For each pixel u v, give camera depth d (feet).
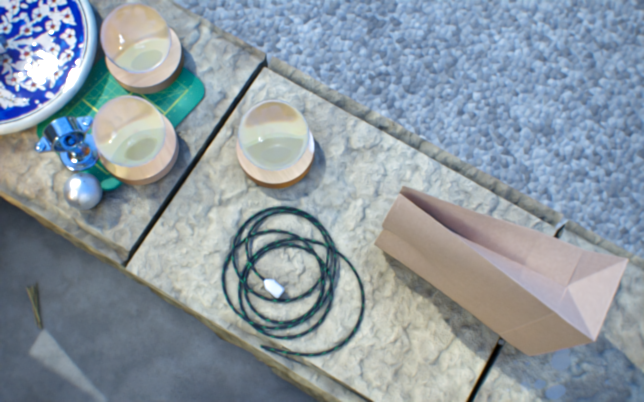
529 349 2.508
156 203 2.775
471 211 2.106
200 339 4.580
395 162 2.823
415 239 2.229
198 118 2.872
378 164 2.821
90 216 2.761
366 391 2.589
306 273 2.703
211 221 2.756
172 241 2.734
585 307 2.079
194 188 2.793
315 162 2.823
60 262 4.710
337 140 2.849
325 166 2.819
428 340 2.640
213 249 2.726
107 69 2.921
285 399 4.481
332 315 2.661
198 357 4.549
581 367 2.610
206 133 2.854
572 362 2.615
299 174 2.737
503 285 2.113
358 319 2.647
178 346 4.567
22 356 4.546
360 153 2.833
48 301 4.641
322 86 2.928
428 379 2.602
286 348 2.636
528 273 2.133
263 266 2.710
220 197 2.783
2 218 4.790
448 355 2.626
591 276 2.114
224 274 2.692
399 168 2.817
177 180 2.800
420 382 2.599
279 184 2.740
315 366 2.622
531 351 2.516
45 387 4.494
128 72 2.843
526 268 2.161
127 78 2.836
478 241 2.188
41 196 2.782
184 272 2.701
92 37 2.871
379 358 2.620
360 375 2.604
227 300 2.661
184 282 2.691
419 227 2.151
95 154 2.812
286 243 2.725
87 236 2.768
